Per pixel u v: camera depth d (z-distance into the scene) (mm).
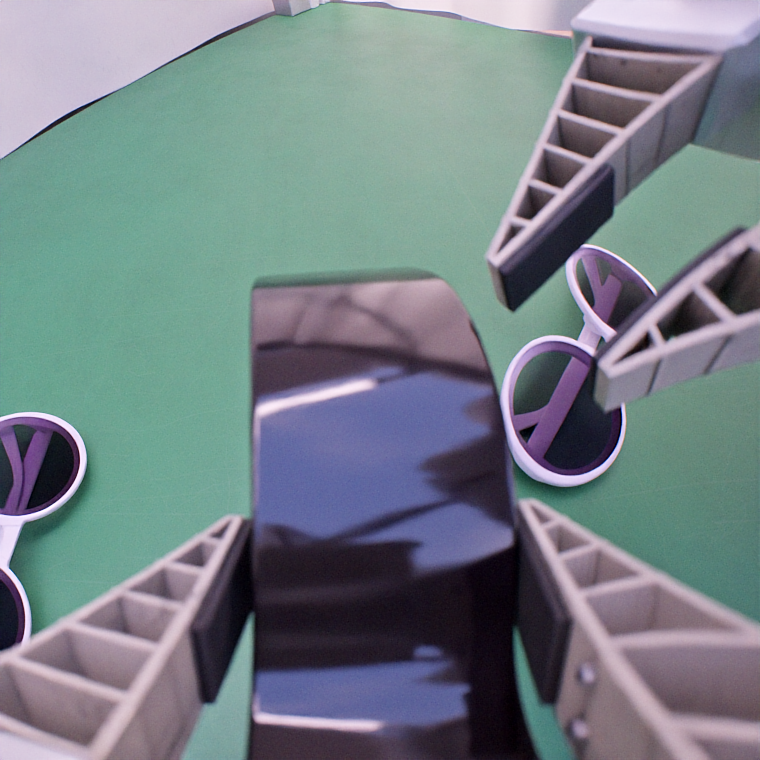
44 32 538
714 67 64
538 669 51
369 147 368
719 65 65
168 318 316
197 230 364
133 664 60
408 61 451
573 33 83
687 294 57
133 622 72
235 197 376
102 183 454
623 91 72
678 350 56
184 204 390
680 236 225
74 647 65
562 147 87
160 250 362
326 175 360
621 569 51
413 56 456
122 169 460
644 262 224
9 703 58
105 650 62
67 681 54
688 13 67
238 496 229
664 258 220
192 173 417
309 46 538
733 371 173
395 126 378
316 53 518
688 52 67
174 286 333
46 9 521
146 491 246
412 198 317
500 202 290
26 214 464
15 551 246
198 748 165
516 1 428
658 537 149
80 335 332
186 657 62
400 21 533
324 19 595
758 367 170
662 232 231
